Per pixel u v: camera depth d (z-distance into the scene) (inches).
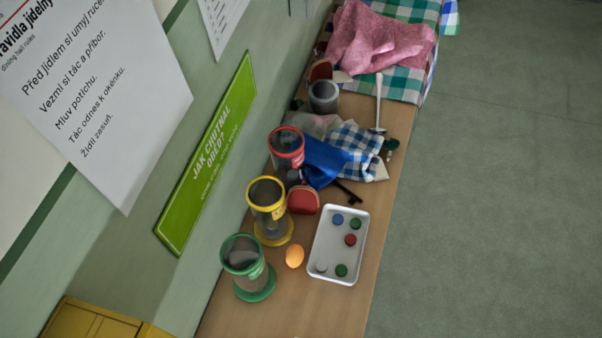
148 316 27.85
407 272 71.44
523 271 71.14
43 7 14.33
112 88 18.65
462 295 69.42
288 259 38.91
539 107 87.77
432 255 72.80
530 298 68.96
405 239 74.31
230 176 36.03
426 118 87.11
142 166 22.36
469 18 101.11
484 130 85.29
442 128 85.78
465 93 90.05
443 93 90.20
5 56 13.47
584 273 70.75
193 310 35.66
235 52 30.75
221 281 39.45
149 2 19.66
